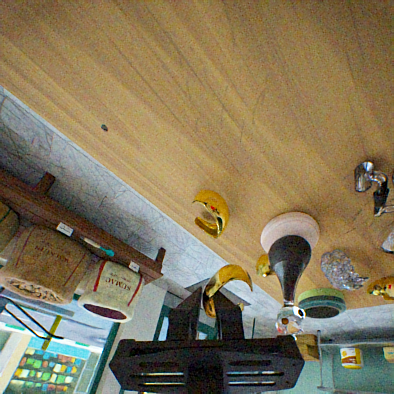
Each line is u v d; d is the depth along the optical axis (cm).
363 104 17.8
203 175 26.1
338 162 22.2
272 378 16.4
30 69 19.6
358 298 46.2
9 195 110.4
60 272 125.3
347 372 284.0
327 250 34.3
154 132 22.6
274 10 14.4
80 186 130.3
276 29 15.1
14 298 368.6
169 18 15.5
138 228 156.9
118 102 20.7
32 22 16.8
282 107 18.9
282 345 15.9
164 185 28.4
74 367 1110.5
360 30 14.5
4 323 752.0
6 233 118.1
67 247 130.5
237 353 14.4
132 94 19.9
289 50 15.8
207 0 14.5
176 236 157.7
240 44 16.0
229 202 29.1
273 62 16.5
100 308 161.8
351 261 35.7
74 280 135.0
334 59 15.9
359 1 13.5
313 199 26.5
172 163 25.4
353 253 34.0
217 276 21.9
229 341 16.5
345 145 20.7
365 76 16.4
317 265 38.3
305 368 325.8
